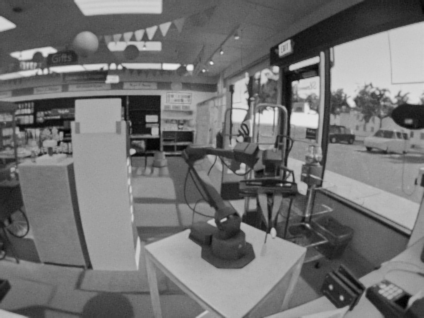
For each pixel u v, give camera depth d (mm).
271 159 451
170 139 7403
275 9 2310
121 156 1435
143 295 1339
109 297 1255
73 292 1210
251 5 2299
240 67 4895
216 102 7191
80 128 1328
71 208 1409
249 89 4718
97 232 1486
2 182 1270
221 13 2597
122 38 3457
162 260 673
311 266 1686
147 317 1134
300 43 2365
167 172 5009
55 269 1402
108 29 2947
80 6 2026
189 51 4459
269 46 3442
